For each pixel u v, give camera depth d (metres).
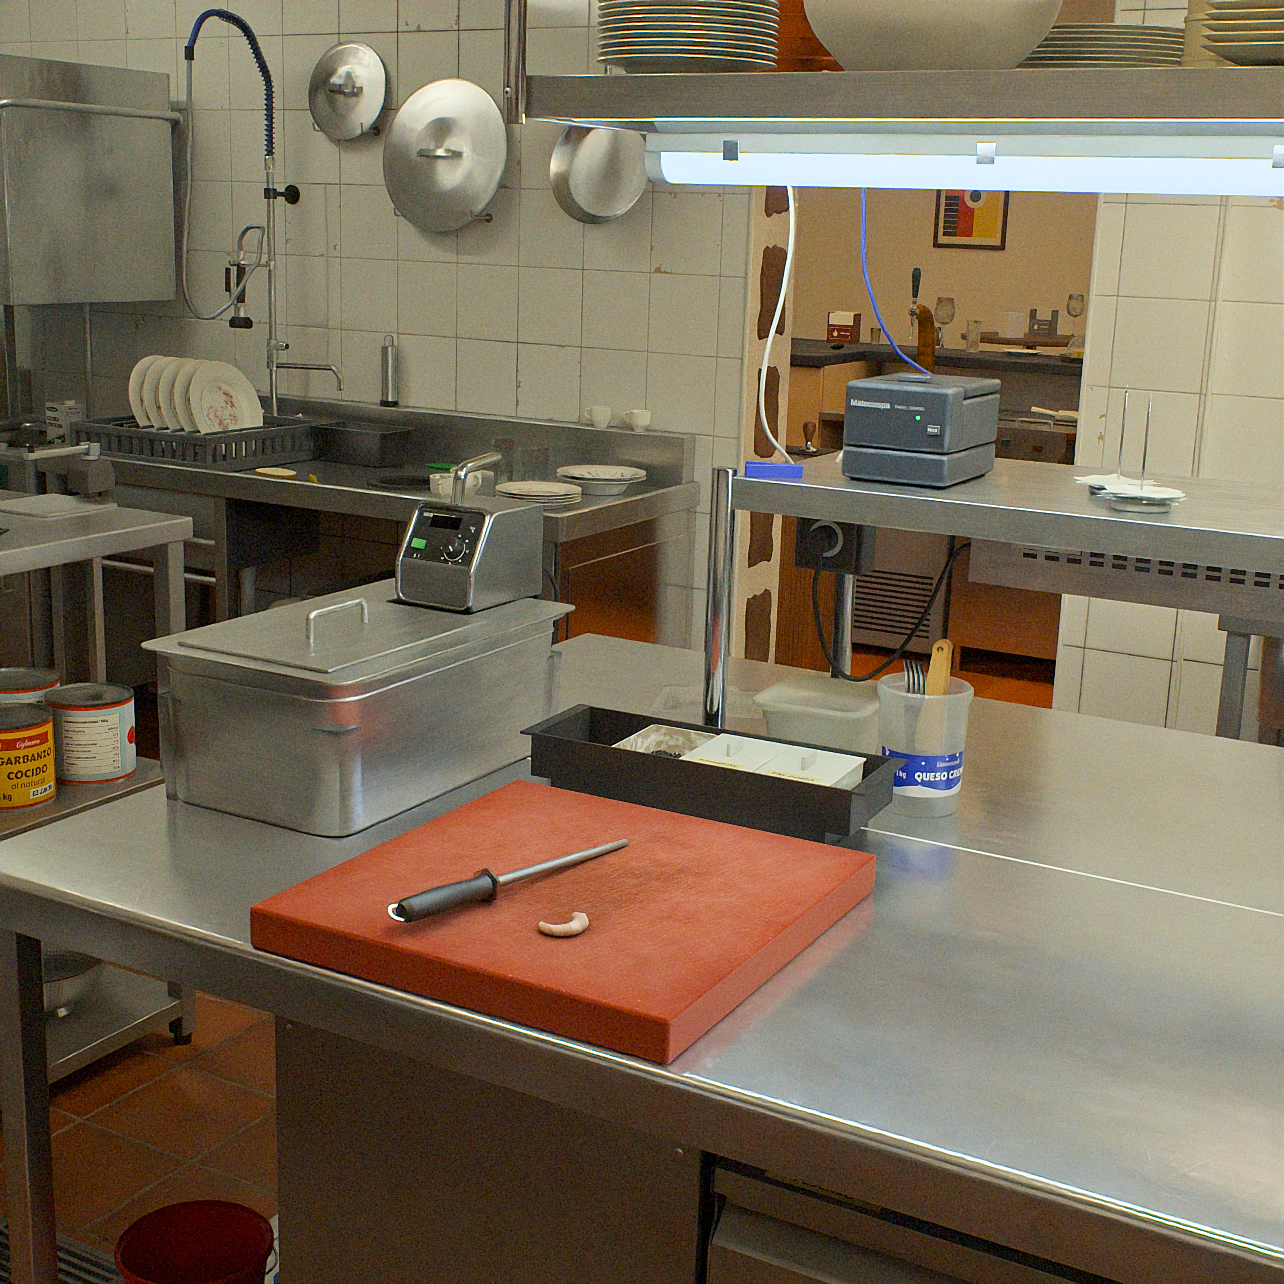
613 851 1.975
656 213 4.531
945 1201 1.444
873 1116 1.498
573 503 4.317
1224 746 2.617
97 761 3.131
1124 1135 1.480
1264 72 1.552
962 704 2.293
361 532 5.210
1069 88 1.637
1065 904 1.983
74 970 3.364
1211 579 2.147
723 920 1.791
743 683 2.885
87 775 3.132
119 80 4.943
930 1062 1.598
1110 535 2.048
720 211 4.441
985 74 1.673
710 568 2.309
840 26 1.781
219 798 2.188
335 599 2.443
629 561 4.331
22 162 4.694
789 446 5.343
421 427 4.944
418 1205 1.773
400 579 2.465
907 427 2.224
